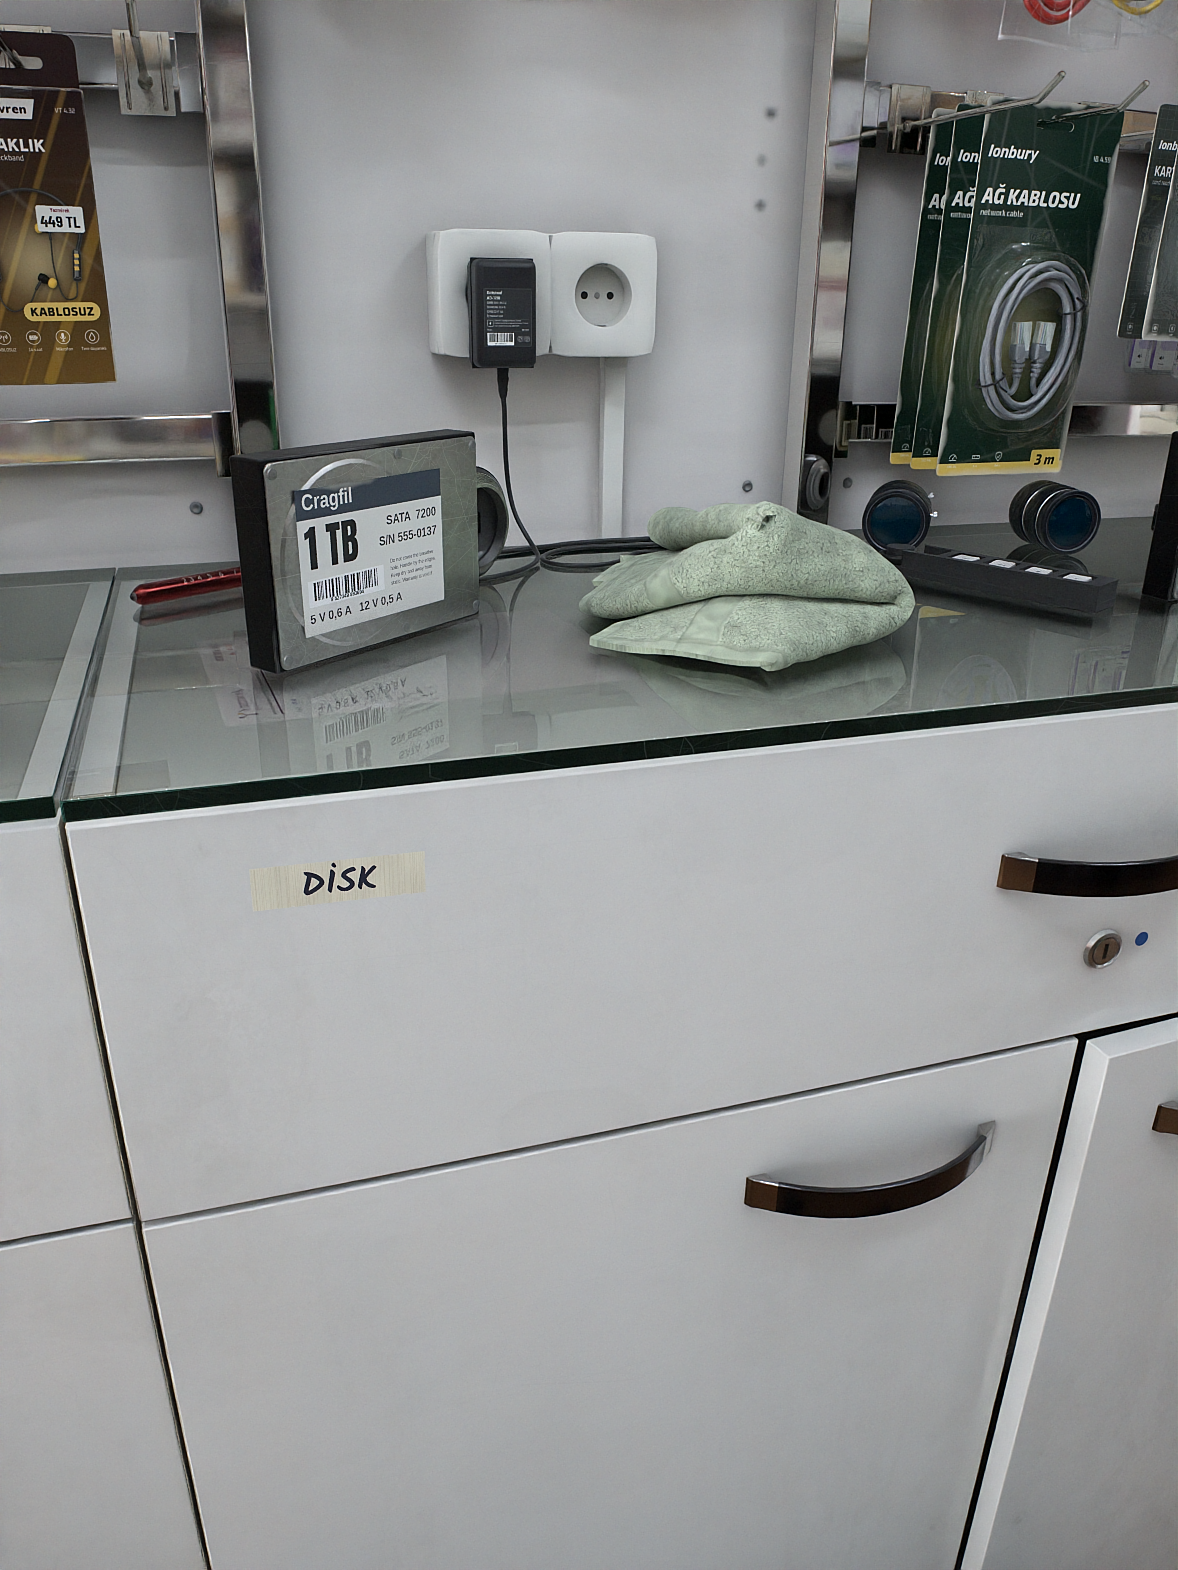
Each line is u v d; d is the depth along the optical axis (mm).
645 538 863
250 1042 486
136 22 541
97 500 782
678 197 821
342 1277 550
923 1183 608
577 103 778
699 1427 676
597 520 896
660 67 784
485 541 739
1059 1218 684
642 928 525
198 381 773
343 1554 627
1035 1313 716
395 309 793
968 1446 773
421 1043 513
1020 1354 735
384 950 489
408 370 811
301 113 731
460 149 767
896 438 905
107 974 455
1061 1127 870
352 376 802
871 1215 606
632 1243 600
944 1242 679
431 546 615
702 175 820
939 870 566
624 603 633
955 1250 685
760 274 860
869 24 786
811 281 849
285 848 458
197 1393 551
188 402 776
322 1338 561
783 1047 579
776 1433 702
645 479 895
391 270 783
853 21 782
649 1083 562
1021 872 574
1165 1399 803
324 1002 490
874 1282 673
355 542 571
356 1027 499
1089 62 873
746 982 556
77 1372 530
